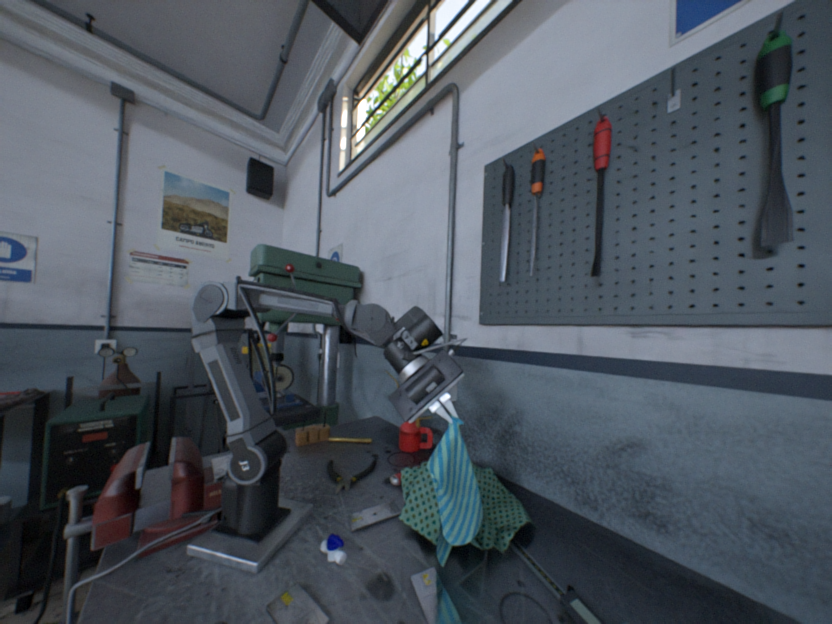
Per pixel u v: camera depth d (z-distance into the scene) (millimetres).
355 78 1456
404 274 987
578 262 530
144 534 413
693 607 346
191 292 1904
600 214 478
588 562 409
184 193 1871
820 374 332
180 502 443
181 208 1860
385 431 911
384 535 447
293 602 327
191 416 1845
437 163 879
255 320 428
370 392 1127
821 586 325
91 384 1583
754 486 366
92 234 1580
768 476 358
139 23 1436
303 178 1966
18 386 1407
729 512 382
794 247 341
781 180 330
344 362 1323
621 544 448
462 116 805
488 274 689
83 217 1555
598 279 503
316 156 1774
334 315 438
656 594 362
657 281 439
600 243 473
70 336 1526
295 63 1620
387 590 352
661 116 445
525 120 649
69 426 1109
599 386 508
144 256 1733
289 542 425
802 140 349
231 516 428
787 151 348
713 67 402
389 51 1286
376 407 1087
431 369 402
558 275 558
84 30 1481
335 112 1561
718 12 411
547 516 511
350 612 323
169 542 406
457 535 388
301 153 2033
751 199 369
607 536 465
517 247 631
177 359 1854
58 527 1035
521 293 618
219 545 396
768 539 356
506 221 626
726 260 384
